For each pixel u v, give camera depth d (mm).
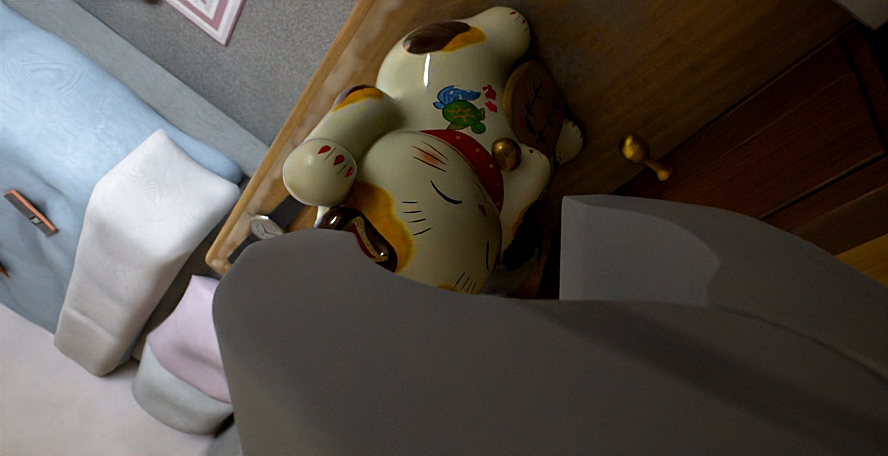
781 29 268
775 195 224
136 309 1624
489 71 292
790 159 230
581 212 123
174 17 1612
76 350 2130
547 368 54
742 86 294
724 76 293
